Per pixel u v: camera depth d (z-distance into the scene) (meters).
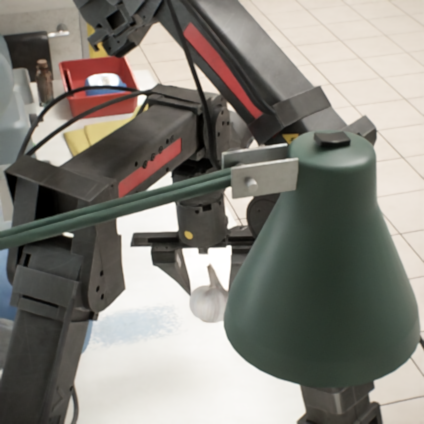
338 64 4.330
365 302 0.623
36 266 0.778
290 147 0.620
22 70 1.935
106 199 0.753
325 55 4.428
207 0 0.770
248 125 0.776
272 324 0.636
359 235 0.616
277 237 0.633
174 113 0.913
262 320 0.641
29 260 0.797
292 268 0.624
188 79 4.209
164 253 1.060
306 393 0.875
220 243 1.062
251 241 1.064
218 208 1.023
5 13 2.465
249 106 0.768
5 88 1.525
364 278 0.621
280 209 0.635
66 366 0.788
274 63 0.766
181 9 0.772
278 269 0.631
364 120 0.772
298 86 0.764
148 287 1.327
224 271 1.358
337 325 0.622
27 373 0.777
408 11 4.948
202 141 0.945
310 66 4.314
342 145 0.611
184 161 1.000
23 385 0.777
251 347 0.650
